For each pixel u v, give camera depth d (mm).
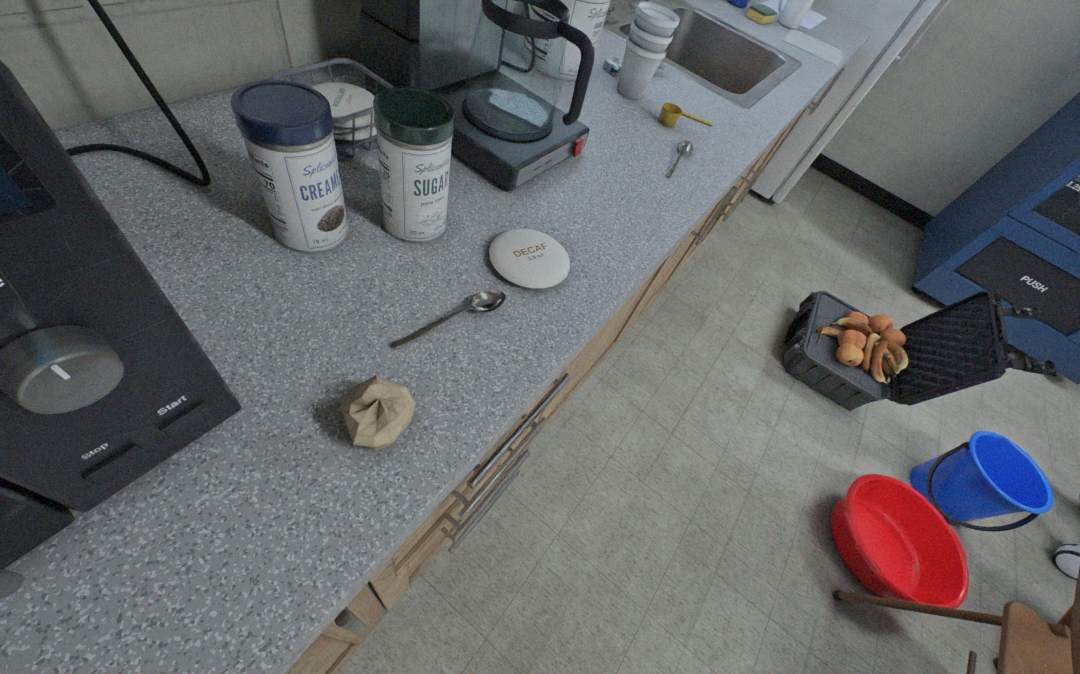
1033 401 2124
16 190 176
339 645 746
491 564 1171
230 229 488
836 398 1789
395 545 360
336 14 688
